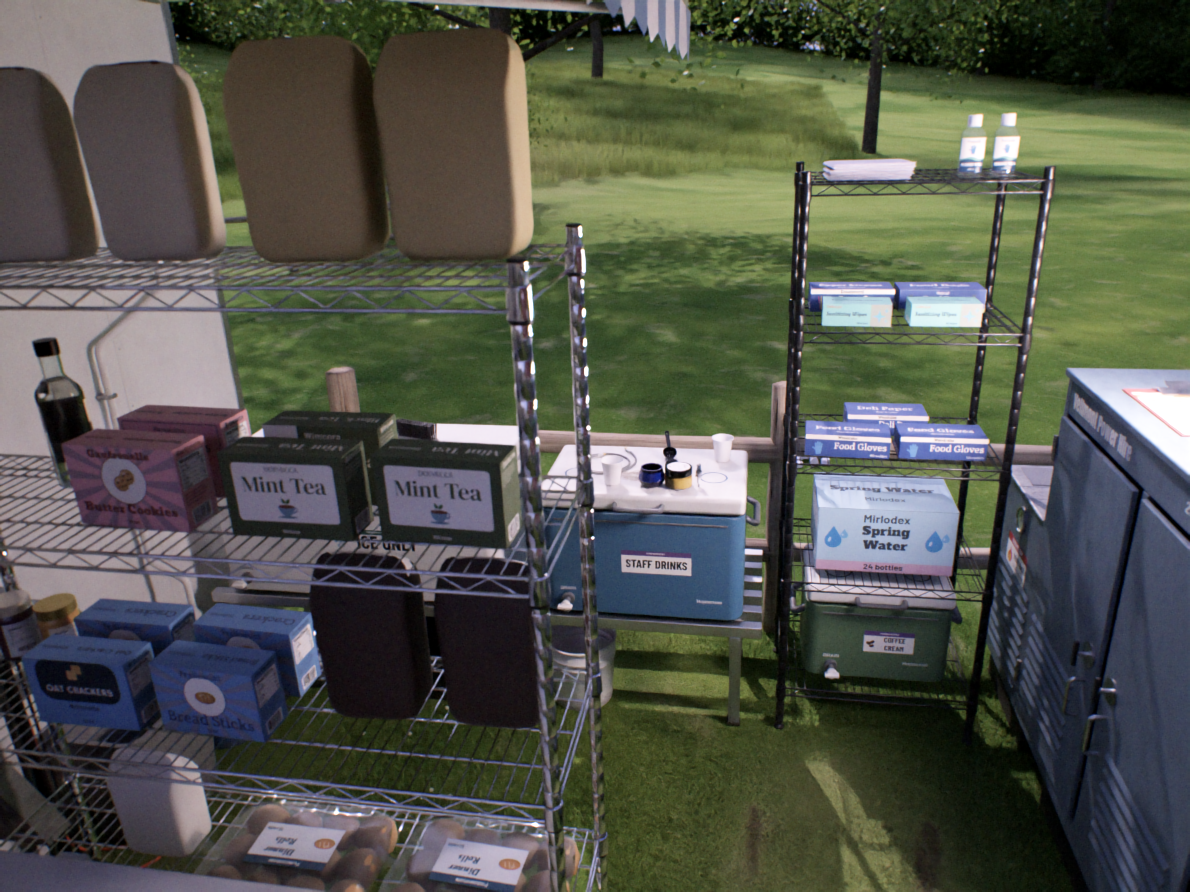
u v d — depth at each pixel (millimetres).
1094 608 2000
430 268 1136
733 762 2660
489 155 1114
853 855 2317
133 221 1241
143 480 1279
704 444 3091
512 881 1542
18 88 1212
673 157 25354
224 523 2826
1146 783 1714
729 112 31702
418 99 1108
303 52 1135
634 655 3200
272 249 1210
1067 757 2137
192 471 1293
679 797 2532
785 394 2969
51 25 2290
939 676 2714
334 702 1462
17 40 2187
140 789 1627
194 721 1441
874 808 2469
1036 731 2370
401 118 1122
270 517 1259
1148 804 1703
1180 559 1608
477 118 1100
